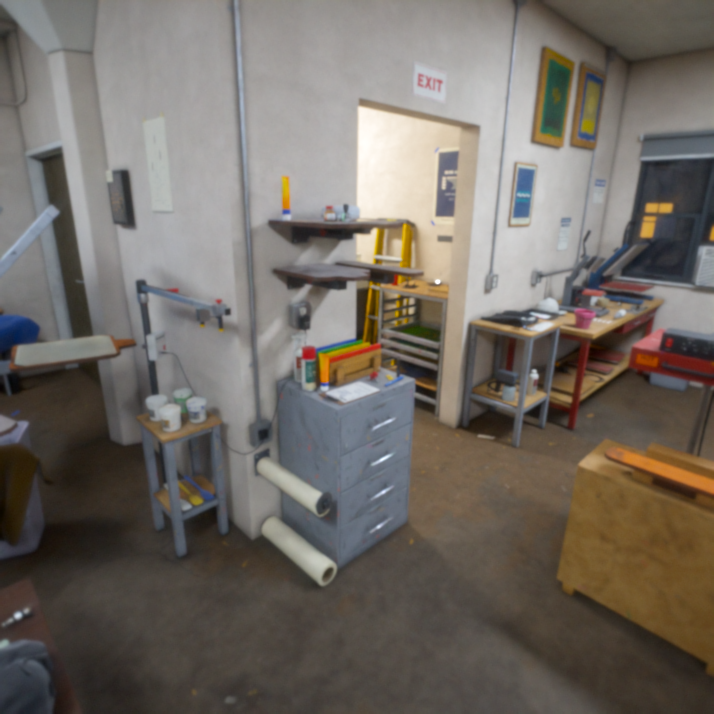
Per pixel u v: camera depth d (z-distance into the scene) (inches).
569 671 68.15
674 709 63.00
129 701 63.27
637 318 163.96
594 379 161.54
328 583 83.61
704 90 158.06
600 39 149.05
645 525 70.01
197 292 88.82
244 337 81.83
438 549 92.20
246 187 74.76
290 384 86.72
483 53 110.39
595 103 156.21
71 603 78.61
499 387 135.23
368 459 85.43
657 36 145.40
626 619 76.87
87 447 128.44
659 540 69.00
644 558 71.11
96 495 107.60
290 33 74.69
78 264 159.03
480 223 126.20
